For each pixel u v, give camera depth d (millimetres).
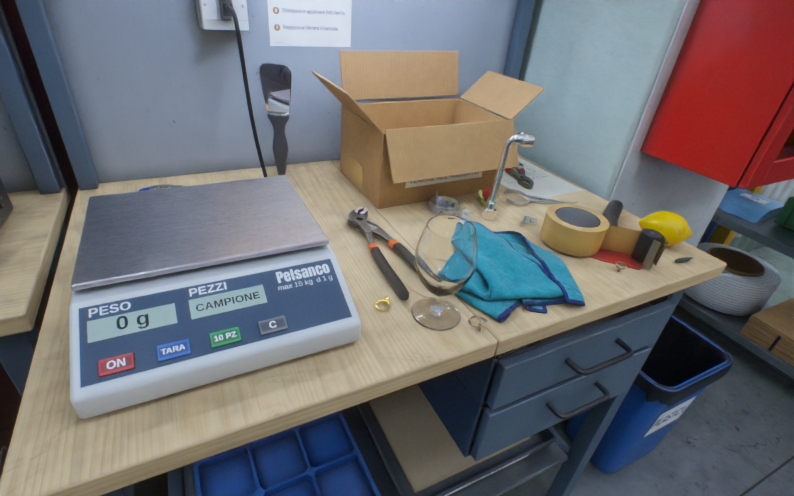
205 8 723
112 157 821
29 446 384
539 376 675
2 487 353
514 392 665
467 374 694
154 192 623
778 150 752
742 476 1357
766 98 720
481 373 656
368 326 547
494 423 691
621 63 890
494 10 1014
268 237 542
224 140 895
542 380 687
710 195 1182
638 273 700
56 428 400
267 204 618
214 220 568
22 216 709
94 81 749
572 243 714
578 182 1040
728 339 1912
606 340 717
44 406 418
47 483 358
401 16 925
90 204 580
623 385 869
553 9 1017
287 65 874
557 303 613
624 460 1294
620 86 901
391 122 964
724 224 1706
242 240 532
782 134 728
